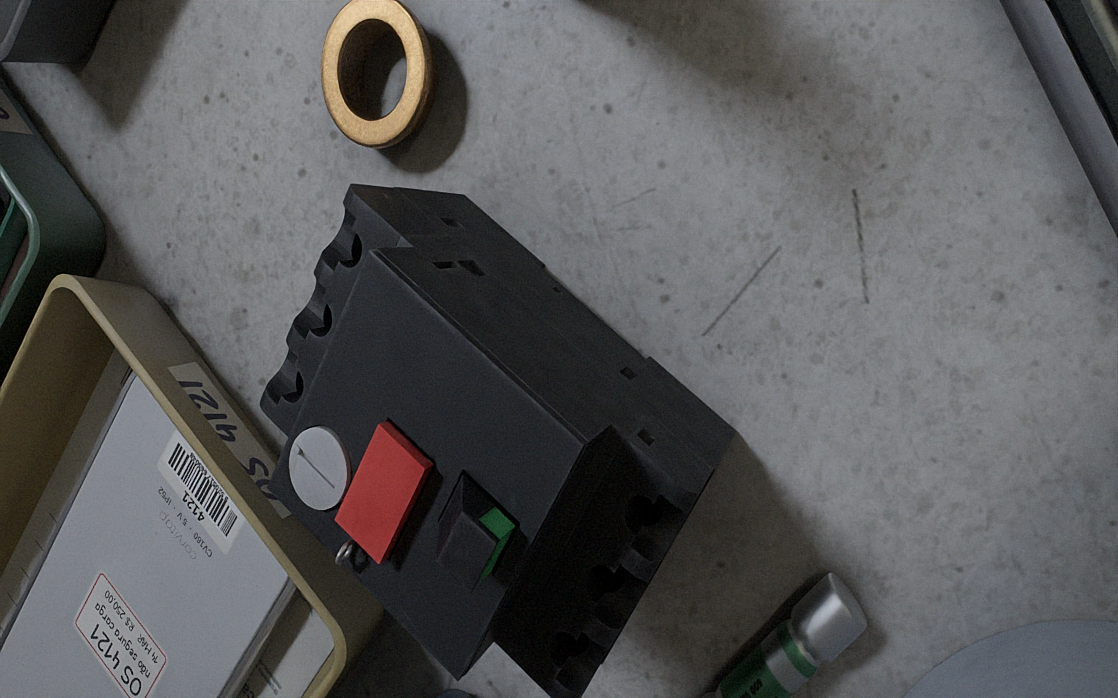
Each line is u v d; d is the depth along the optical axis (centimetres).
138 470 25.6
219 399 24.6
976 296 19.0
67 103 26.7
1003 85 18.4
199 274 25.8
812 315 20.2
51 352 25.1
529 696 23.6
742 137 20.3
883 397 19.8
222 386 25.5
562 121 21.7
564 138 21.7
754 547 21.2
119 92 26.0
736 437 21.0
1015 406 19.0
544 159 21.9
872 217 19.5
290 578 24.2
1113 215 17.2
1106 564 18.7
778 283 20.4
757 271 20.5
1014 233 18.6
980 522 19.4
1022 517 19.2
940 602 19.9
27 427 26.3
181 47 25.1
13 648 28.0
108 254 26.8
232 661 25.1
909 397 19.7
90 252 25.9
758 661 20.3
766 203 20.3
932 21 18.7
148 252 26.3
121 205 26.4
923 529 19.9
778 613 21.1
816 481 20.5
